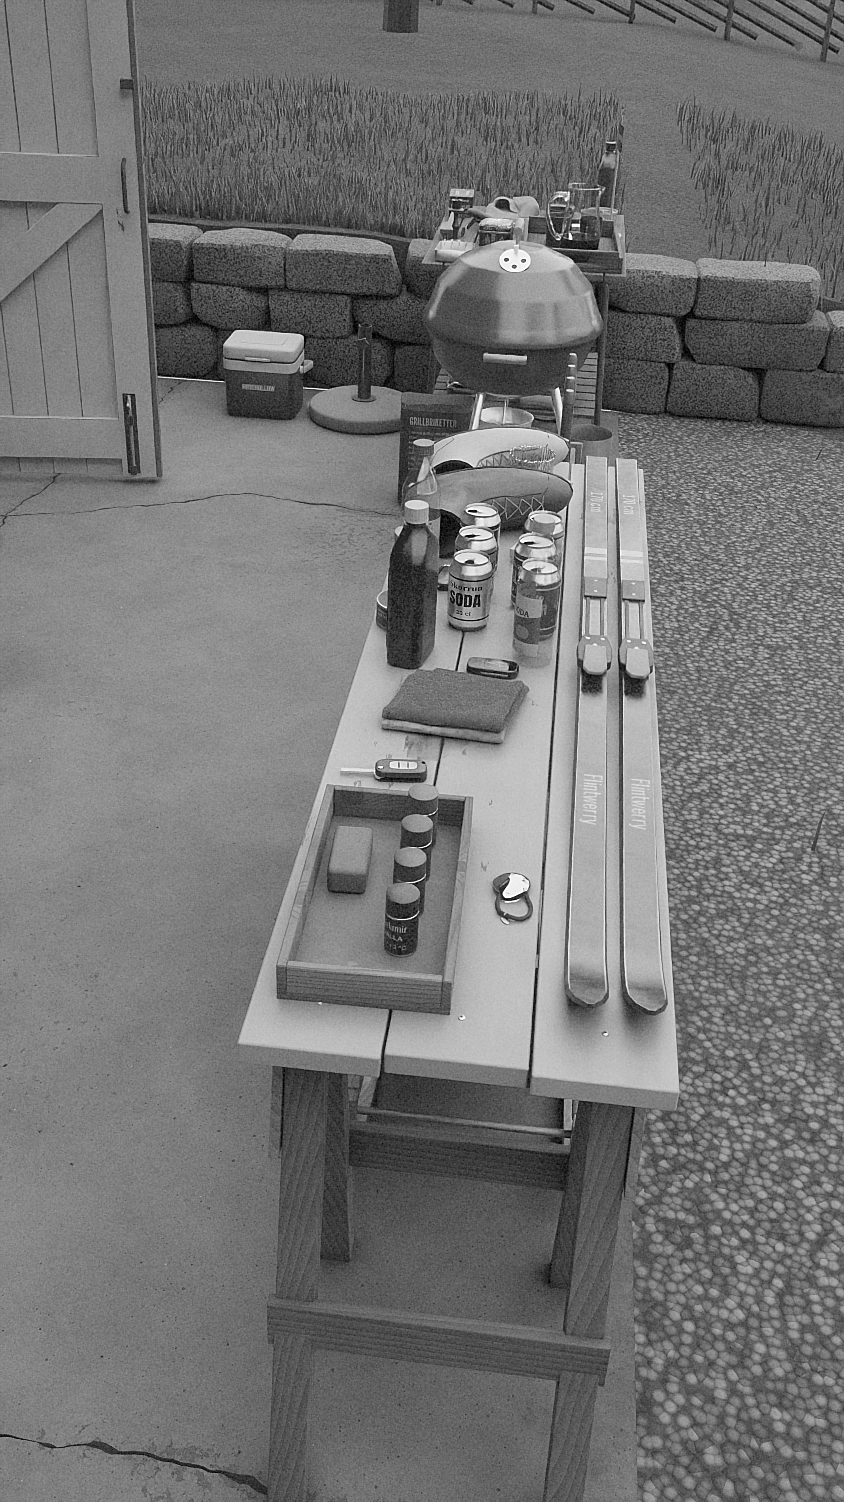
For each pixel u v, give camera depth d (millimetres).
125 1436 1818
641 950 1530
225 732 3292
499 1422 1852
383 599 2211
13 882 2783
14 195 4101
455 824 1723
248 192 5777
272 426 5099
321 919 1562
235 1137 2248
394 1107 2314
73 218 4145
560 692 2028
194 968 2585
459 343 3685
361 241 5345
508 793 1800
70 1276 2018
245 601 3882
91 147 4067
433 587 2049
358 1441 1823
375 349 5382
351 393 5234
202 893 2775
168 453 4826
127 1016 2472
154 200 5494
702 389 5296
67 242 4200
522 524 2501
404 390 5432
